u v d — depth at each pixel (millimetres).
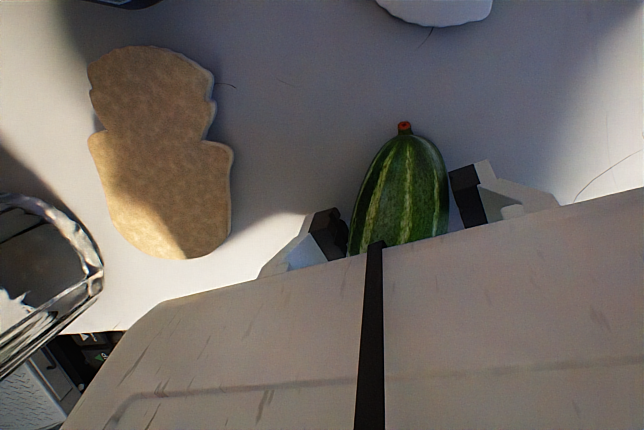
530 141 137
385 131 142
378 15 125
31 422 1103
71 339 1227
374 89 135
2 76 150
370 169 128
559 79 127
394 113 138
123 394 95
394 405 60
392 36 127
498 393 54
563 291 60
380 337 59
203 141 145
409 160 117
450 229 157
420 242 89
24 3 136
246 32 132
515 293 64
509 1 118
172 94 136
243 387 78
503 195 100
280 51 133
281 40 132
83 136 158
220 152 144
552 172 141
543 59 125
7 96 154
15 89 152
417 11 115
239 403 77
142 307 200
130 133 144
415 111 137
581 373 51
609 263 60
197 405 82
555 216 74
